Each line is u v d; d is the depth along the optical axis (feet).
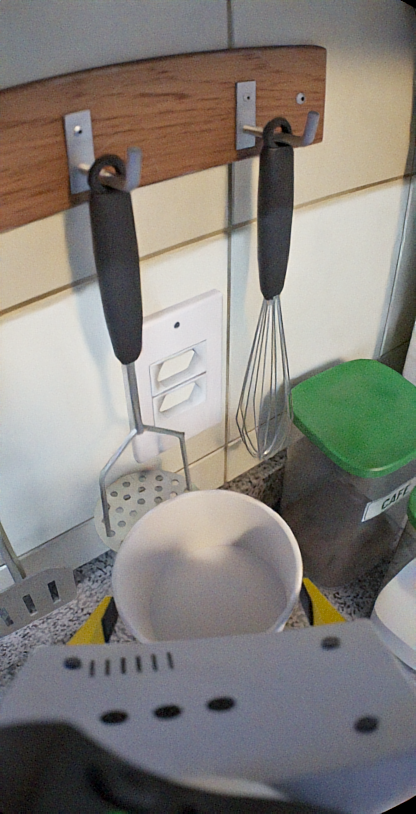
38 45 0.754
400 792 0.362
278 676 0.536
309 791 0.363
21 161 0.827
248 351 1.483
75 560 1.536
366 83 1.192
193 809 0.251
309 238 1.383
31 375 1.119
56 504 1.368
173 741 0.437
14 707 0.501
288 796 0.359
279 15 0.954
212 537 1.133
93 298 1.108
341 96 1.175
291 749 0.404
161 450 1.451
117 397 1.296
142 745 0.433
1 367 1.066
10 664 1.545
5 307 1.001
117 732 0.456
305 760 0.384
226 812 0.253
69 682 0.558
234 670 0.561
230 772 0.382
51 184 0.881
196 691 0.524
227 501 1.044
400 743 0.378
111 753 0.284
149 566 1.082
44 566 1.471
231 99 0.981
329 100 1.163
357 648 0.570
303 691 0.499
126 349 1.022
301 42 1.025
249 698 0.500
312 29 1.016
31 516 1.338
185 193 1.095
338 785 0.362
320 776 0.363
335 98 1.169
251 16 0.926
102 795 0.239
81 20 0.764
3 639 1.456
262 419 1.697
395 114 1.309
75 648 0.644
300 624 1.650
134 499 1.379
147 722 0.472
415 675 1.489
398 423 1.426
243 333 1.432
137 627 0.929
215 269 1.257
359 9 1.036
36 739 0.263
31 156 0.832
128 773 0.265
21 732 0.272
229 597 1.077
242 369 1.510
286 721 0.450
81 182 0.904
